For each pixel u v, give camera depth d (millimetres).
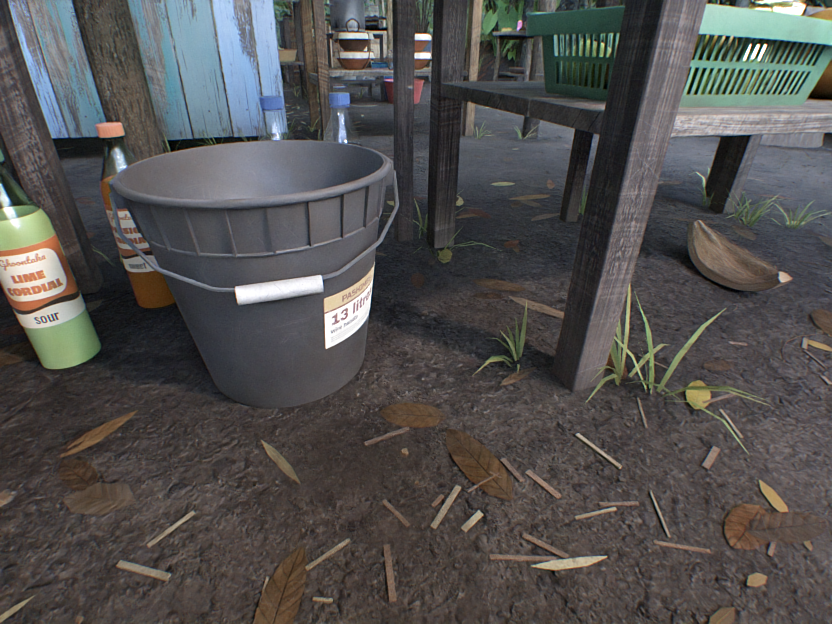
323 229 424
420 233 969
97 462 464
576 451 488
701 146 2147
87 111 1662
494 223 1123
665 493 441
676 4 363
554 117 524
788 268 917
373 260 539
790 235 1090
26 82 633
